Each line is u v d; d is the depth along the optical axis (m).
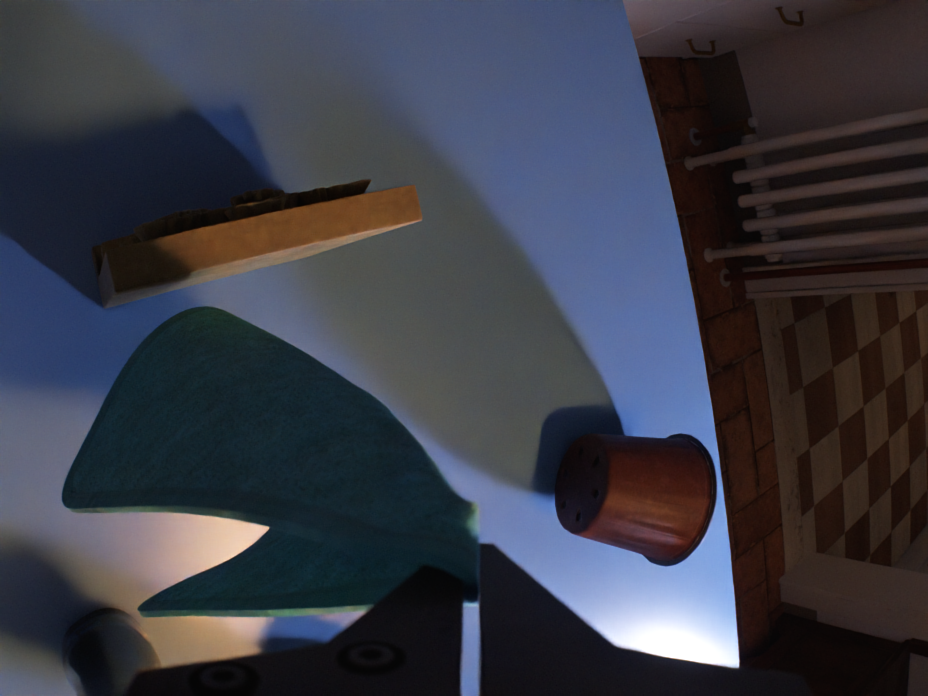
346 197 0.278
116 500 0.184
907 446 2.486
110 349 0.362
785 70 1.568
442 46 0.469
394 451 0.147
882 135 1.403
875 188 1.332
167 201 0.377
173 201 0.379
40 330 0.341
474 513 0.119
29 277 0.337
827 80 1.479
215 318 0.273
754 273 1.719
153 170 0.372
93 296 0.356
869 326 2.274
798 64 1.531
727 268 1.824
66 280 0.348
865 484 2.279
